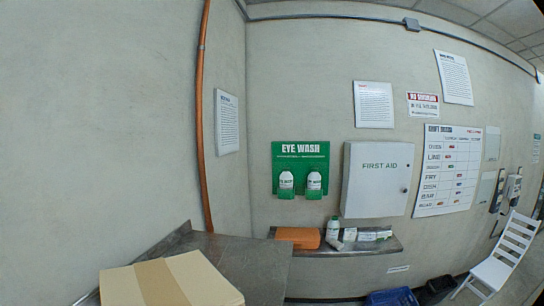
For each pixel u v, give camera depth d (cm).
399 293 99.3
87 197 21.3
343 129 99.2
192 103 53.7
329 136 101.3
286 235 96.8
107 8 17.7
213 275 19.5
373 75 90.9
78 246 17.0
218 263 35.5
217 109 68.0
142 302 12.2
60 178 16.8
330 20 89.5
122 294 12.5
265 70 102.6
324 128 101.2
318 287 116.9
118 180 28.5
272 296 25.4
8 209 7.0
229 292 16.5
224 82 76.1
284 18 94.8
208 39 58.2
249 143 110.6
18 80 8.0
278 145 106.2
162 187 41.1
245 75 104.5
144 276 16.9
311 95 99.9
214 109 68.1
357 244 90.4
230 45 79.0
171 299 13.9
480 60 66.0
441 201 89.4
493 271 45.4
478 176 80.9
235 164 91.6
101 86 23.3
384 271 104.7
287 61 99.3
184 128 50.5
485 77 67.8
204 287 17.0
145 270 18.2
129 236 28.8
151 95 36.5
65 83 16.2
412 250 98.4
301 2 90.3
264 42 99.9
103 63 22.4
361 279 109.1
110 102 26.0
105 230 23.5
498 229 74.7
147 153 36.6
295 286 120.5
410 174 80.8
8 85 6.5
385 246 82.8
